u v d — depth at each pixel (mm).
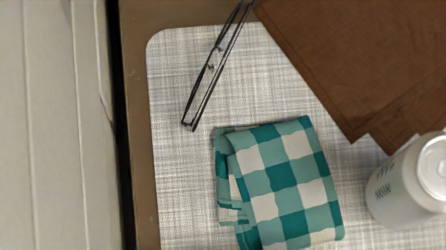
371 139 851
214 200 843
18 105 322
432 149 679
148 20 872
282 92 858
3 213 277
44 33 416
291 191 826
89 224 559
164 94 858
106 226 695
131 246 1065
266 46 865
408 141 851
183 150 850
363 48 860
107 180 754
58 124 444
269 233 827
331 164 848
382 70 857
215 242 837
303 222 828
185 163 848
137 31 870
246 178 828
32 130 355
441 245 836
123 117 1149
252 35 867
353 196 843
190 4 874
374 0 869
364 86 855
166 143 851
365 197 835
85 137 583
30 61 364
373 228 838
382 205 779
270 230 828
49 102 415
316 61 861
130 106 859
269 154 828
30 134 352
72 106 520
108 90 860
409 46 861
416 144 690
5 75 300
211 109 856
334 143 851
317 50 862
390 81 855
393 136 850
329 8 867
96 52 749
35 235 346
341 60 859
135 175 849
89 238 551
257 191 826
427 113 853
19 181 311
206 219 840
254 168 828
